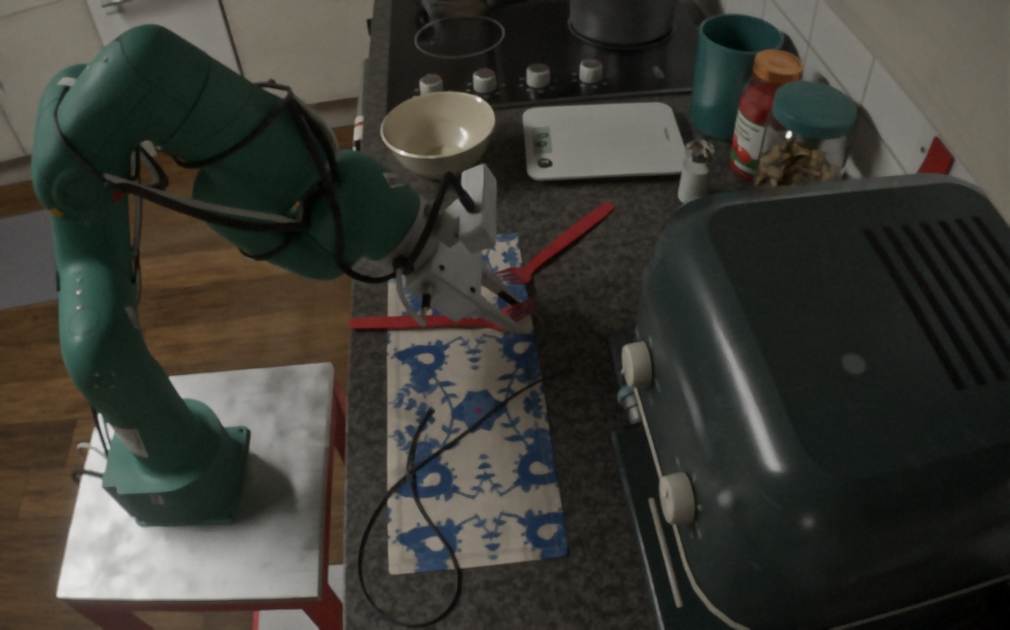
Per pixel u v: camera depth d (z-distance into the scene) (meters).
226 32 2.213
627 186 0.930
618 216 0.894
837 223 0.423
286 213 0.602
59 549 1.582
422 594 0.604
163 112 0.480
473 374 0.751
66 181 0.477
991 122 0.147
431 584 0.610
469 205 0.641
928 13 0.163
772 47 0.936
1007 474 0.314
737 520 0.344
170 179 2.504
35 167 0.474
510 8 1.260
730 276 0.400
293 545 0.764
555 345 0.771
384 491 0.671
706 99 0.953
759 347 0.367
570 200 0.918
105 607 0.749
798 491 0.320
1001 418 0.327
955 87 0.158
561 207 0.910
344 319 2.016
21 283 2.203
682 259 0.422
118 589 0.731
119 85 0.456
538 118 1.007
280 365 1.923
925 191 0.440
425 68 1.138
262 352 1.956
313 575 0.741
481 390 0.738
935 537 0.317
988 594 0.437
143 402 0.661
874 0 0.187
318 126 0.565
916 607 0.401
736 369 0.367
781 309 0.383
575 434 0.699
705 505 0.376
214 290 2.122
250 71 2.345
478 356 0.766
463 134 0.990
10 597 1.495
